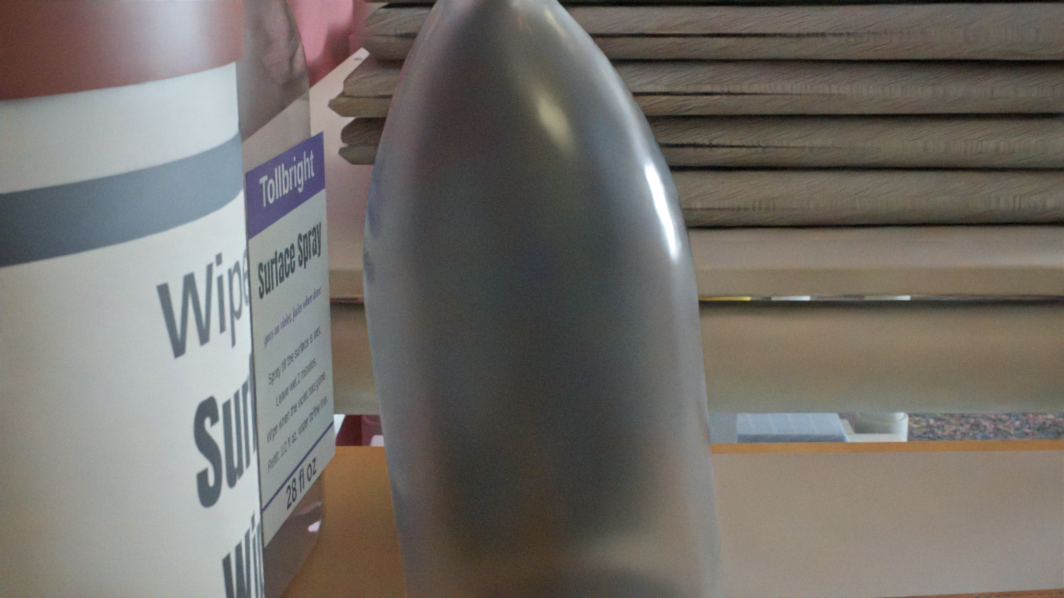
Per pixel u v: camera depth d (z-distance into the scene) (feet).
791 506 1.528
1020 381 1.880
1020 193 2.064
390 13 2.039
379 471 1.660
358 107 2.035
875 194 2.059
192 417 0.718
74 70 0.625
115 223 0.658
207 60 0.702
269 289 1.265
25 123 0.618
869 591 1.339
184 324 0.705
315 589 1.377
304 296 1.367
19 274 0.625
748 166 2.148
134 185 0.665
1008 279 1.879
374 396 1.900
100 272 0.655
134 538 0.689
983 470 1.618
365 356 1.884
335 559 1.439
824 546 1.433
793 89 2.036
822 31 2.010
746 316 1.900
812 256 1.922
